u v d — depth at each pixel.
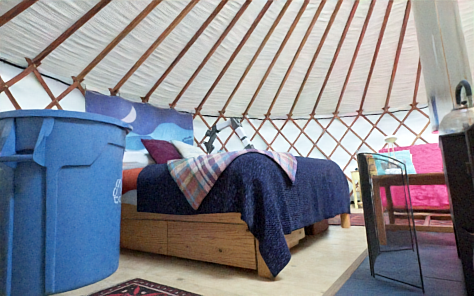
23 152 1.258
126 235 2.019
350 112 4.740
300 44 3.454
